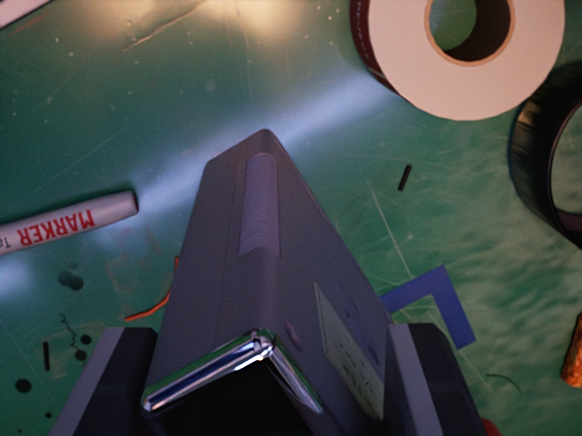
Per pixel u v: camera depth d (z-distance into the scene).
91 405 0.101
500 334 0.445
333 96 0.394
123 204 0.385
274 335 0.098
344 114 0.397
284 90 0.390
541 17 0.348
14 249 0.385
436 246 0.424
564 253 0.435
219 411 0.098
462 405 0.099
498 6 0.358
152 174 0.395
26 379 0.420
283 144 0.398
